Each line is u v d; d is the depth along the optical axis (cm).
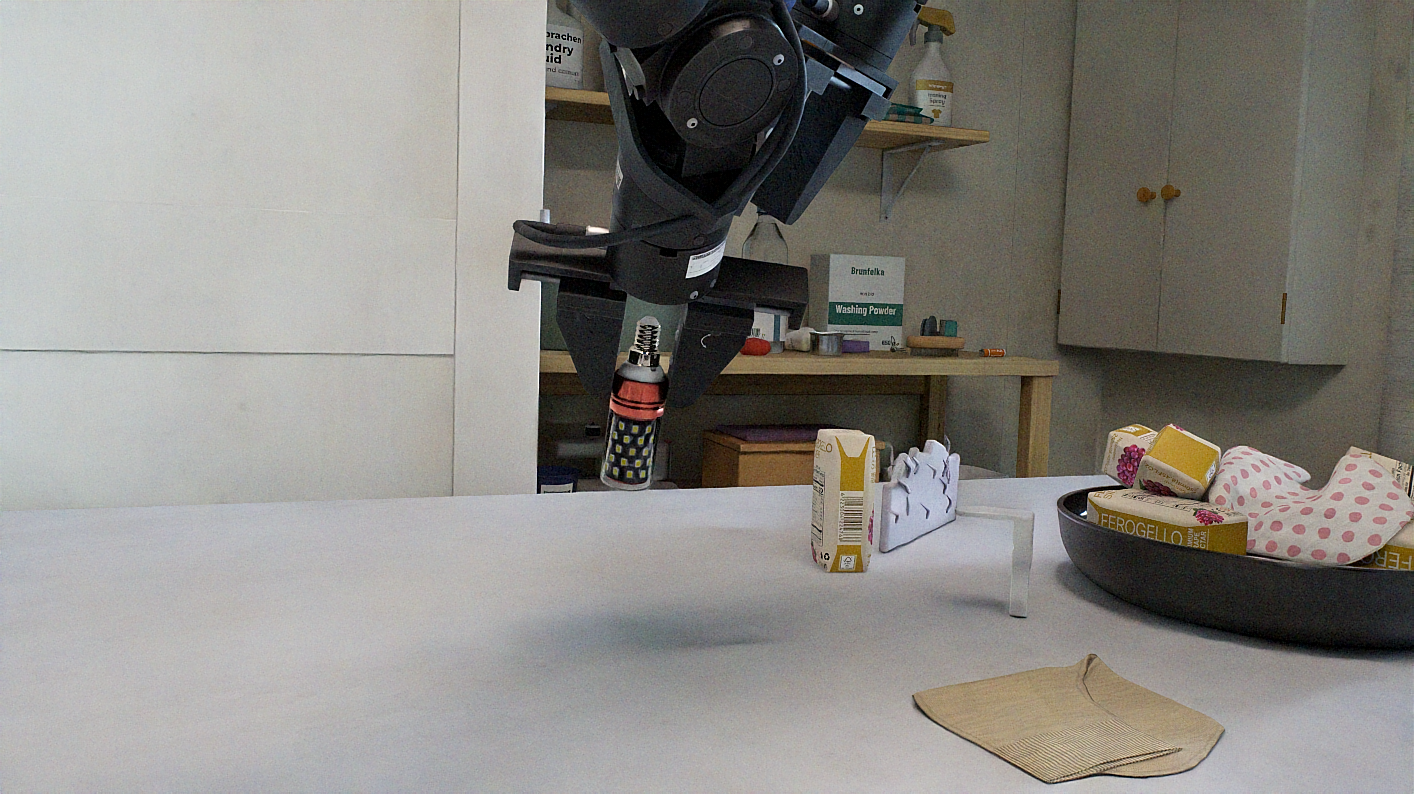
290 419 113.8
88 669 58.6
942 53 223.6
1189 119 202.7
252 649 62.7
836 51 55.4
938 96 208.0
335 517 98.2
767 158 48.8
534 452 122.9
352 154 113.7
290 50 110.8
